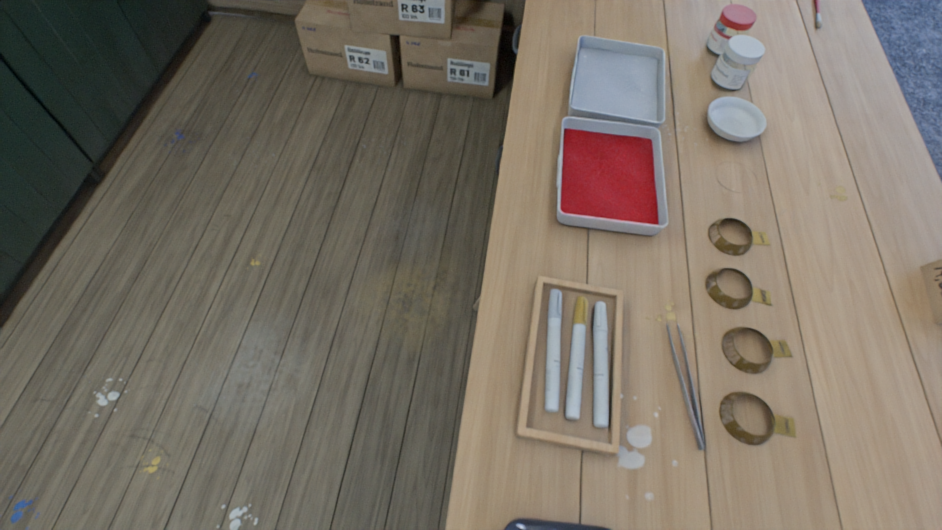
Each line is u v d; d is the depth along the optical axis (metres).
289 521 1.302
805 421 0.587
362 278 1.676
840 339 0.644
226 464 1.366
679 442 0.569
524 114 0.830
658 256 0.697
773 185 0.773
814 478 0.555
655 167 0.763
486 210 1.841
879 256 0.715
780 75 0.909
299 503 1.324
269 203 1.818
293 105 2.080
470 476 0.542
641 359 0.619
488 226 1.805
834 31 0.984
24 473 1.334
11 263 1.520
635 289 0.669
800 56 0.940
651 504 0.535
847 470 0.561
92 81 1.714
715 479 0.551
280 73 2.177
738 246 0.694
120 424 1.408
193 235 1.736
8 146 1.458
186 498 1.319
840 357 0.631
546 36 0.939
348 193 1.856
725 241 0.697
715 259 0.698
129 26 1.839
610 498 0.537
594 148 0.777
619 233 0.715
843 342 0.642
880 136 0.838
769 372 0.616
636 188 0.741
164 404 1.440
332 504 1.326
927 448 0.578
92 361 1.496
